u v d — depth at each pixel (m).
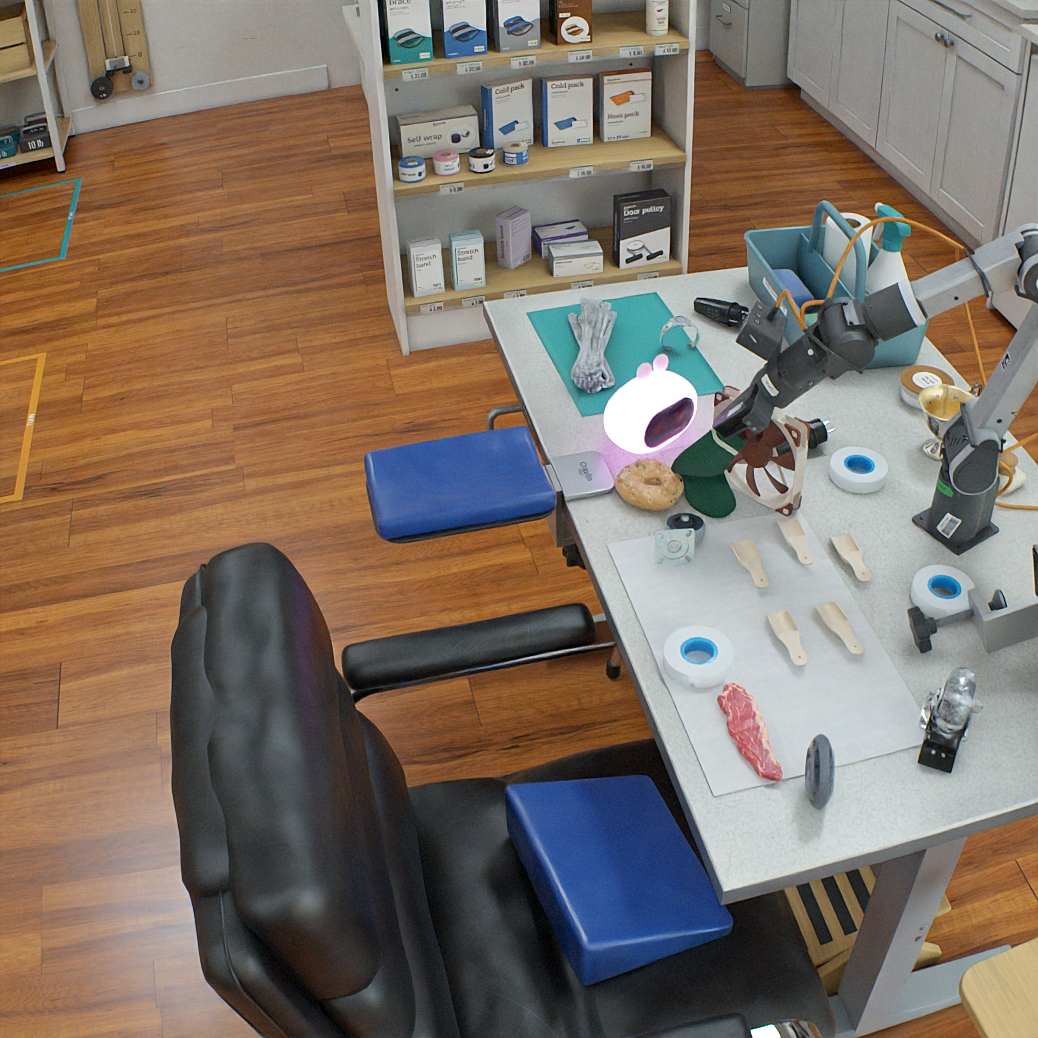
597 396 1.855
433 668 1.532
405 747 2.301
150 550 2.757
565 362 1.929
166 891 2.056
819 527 1.612
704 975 1.360
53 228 4.129
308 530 2.792
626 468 1.670
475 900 1.452
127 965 1.939
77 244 4.008
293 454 3.016
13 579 2.695
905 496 1.656
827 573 1.540
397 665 1.521
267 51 4.861
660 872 1.421
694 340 1.954
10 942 1.964
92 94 4.715
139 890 2.057
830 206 1.919
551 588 2.621
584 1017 1.341
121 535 2.801
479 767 2.260
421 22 2.773
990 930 1.934
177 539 2.783
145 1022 1.856
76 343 3.488
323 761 1.092
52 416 3.197
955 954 1.906
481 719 2.349
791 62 4.657
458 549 2.726
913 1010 1.782
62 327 3.568
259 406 3.183
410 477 1.656
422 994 1.187
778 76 4.851
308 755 1.077
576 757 1.622
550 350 1.958
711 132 4.511
